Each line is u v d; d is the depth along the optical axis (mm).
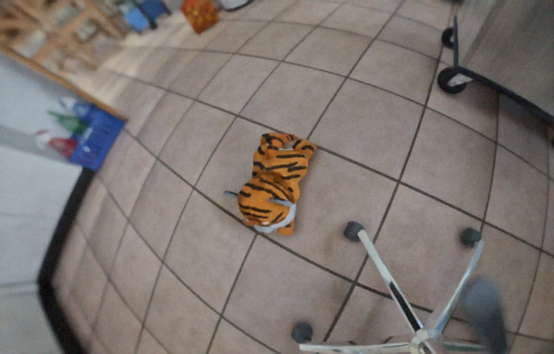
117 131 677
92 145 595
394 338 345
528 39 310
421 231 533
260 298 485
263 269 510
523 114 655
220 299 479
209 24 873
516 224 524
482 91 685
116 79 870
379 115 644
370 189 572
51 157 393
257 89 699
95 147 604
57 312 372
